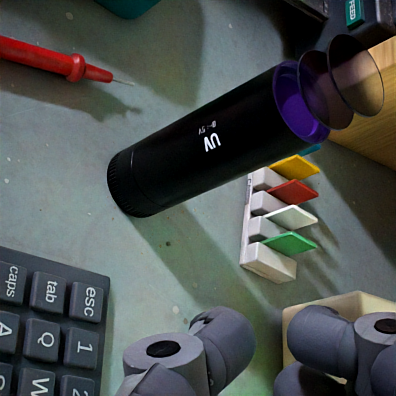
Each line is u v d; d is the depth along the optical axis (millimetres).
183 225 412
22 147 356
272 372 427
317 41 509
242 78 485
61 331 336
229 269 427
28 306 328
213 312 182
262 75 314
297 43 525
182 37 457
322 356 168
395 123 508
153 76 430
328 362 168
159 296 386
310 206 496
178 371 155
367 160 559
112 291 367
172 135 349
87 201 372
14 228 340
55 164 366
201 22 473
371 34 480
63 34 393
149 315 378
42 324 326
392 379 152
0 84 357
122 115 405
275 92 314
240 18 502
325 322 170
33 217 349
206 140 331
